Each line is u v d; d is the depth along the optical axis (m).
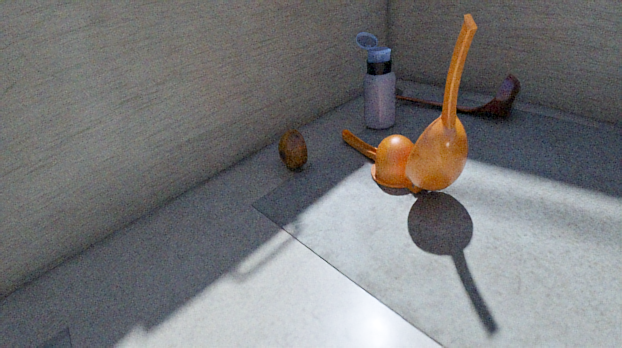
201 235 0.416
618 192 0.359
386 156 0.444
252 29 0.543
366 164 0.508
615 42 0.470
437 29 0.729
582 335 0.229
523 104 0.624
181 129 0.491
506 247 0.325
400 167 0.437
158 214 0.471
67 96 0.369
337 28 0.692
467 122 0.585
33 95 0.340
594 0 0.477
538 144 0.486
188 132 0.500
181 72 0.472
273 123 0.620
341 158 0.535
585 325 0.235
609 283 0.260
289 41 0.606
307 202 0.444
